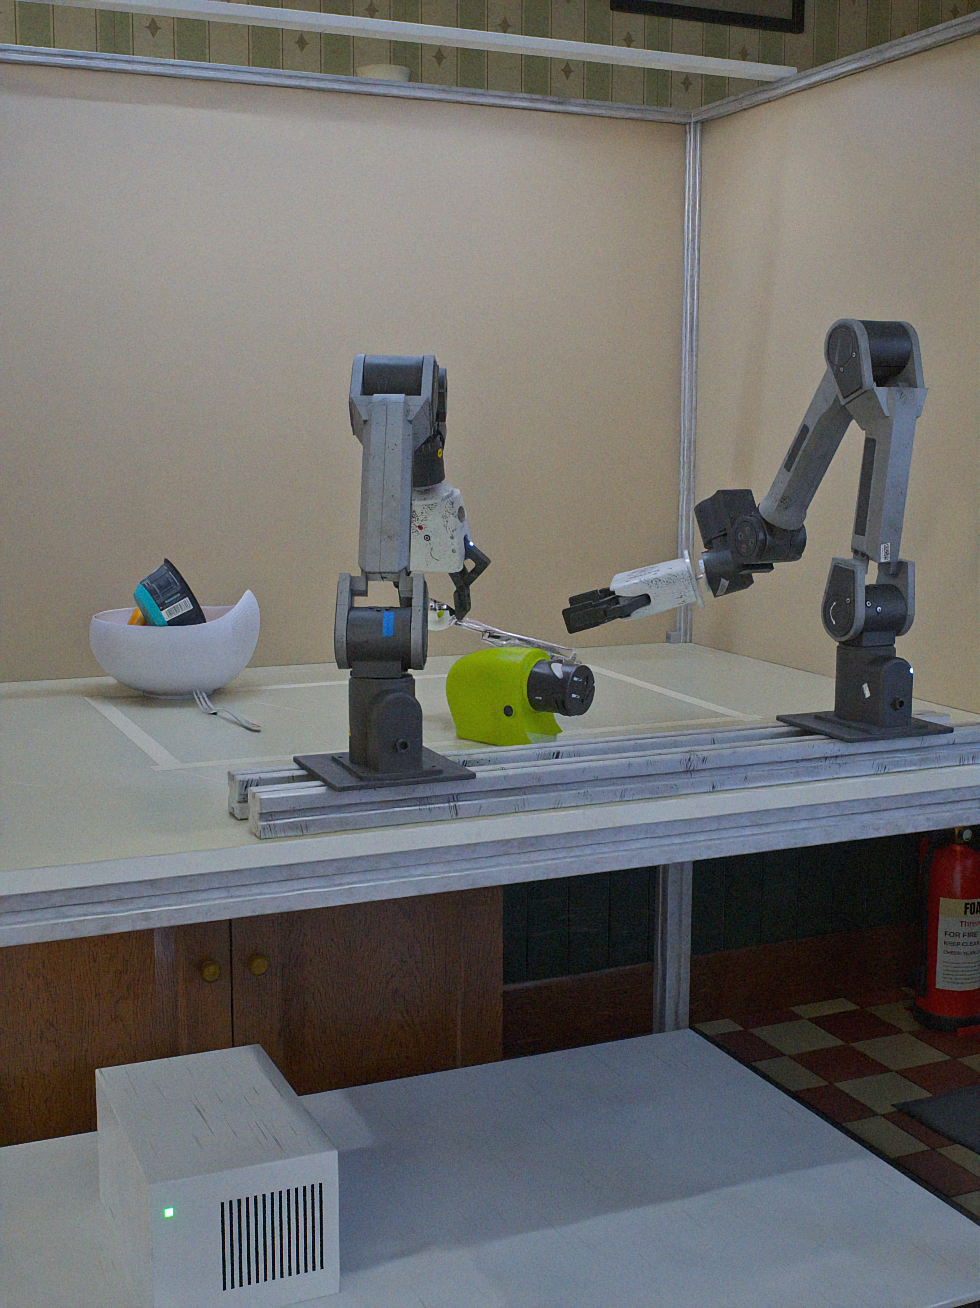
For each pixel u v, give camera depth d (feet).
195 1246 5.915
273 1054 8.386
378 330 7.855
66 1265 6.382
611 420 8.452
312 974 8.421
